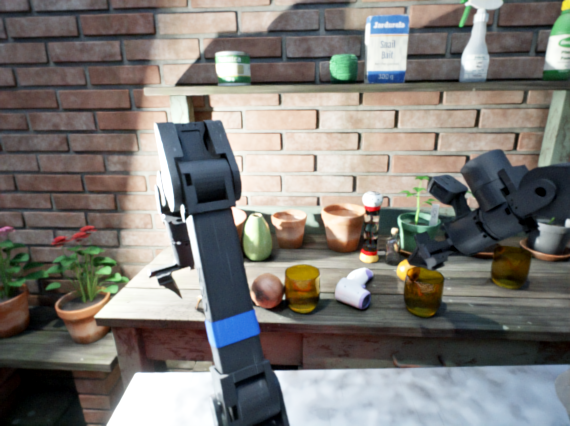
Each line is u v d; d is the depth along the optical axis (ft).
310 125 3.712
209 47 3.537
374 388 1.806
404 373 1.900
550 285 2.769
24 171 4.137
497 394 1.760
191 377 1.894
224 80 3.123
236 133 3.803
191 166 1.356
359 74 3.525
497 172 1.546
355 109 3.653
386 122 3.653
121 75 3.687
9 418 4.770
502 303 2.544
